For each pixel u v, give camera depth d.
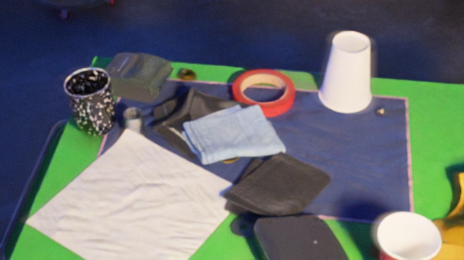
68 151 1.301
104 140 1.317
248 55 3.244
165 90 1.412
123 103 1.386
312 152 1.297
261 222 1.120
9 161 2.794
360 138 1.321
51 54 3.247
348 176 1.257
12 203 2.649
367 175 1.259
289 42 3.309
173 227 1.180
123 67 1.391
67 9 3.346
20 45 3.292
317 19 3.431
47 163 1.409
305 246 1.104
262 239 1.104
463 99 1.398
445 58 3.231
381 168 1.270
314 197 1.207
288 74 1.449
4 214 2.614
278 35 3.345
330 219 1.195
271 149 1.282
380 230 1.042
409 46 3.290
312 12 3.470
